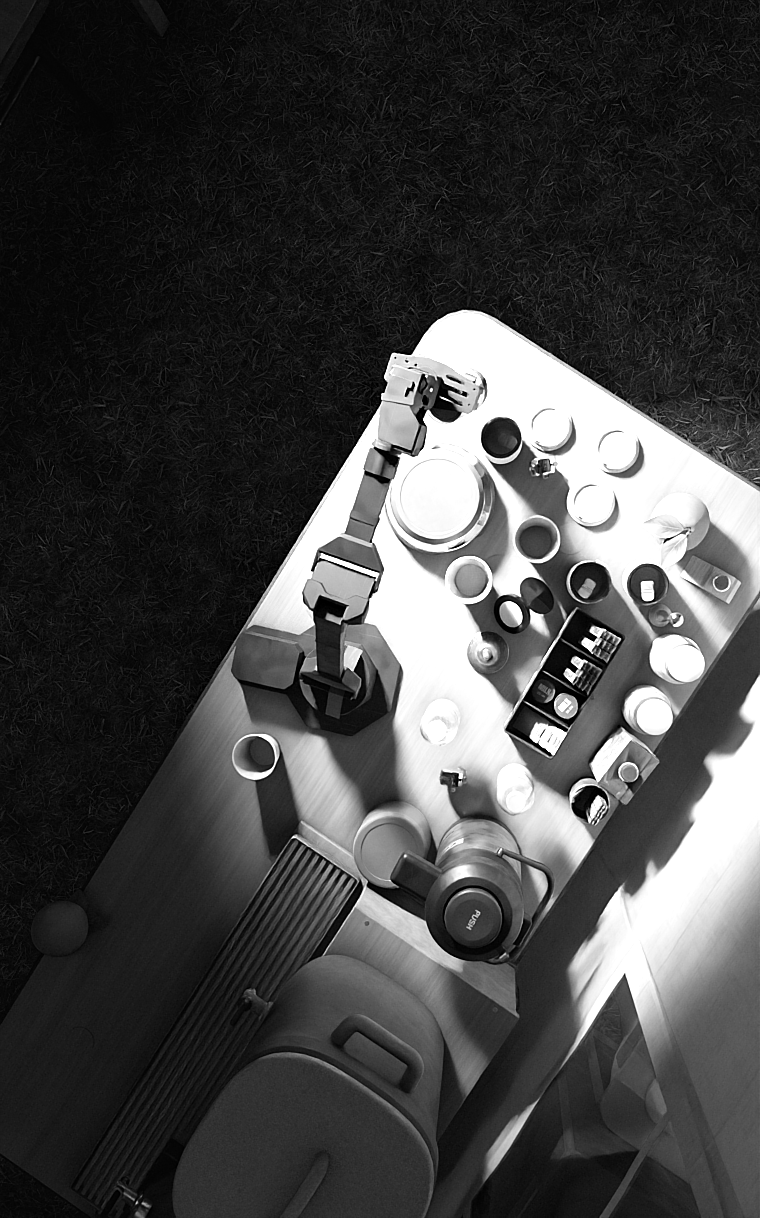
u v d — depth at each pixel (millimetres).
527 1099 1809
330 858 2030
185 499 2816
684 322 2697
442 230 2738
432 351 2015
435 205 2737
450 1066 1811
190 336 2800
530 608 1962
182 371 2805
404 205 2743
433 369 1706
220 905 2085
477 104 2720
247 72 2764
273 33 2753
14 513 2855
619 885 2079
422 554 2030
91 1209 2128
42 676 2864
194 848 2086
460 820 2026
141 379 2814
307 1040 1453
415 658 2038
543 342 2727
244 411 2795
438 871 1710
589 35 2681
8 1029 2129
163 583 2821
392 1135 1394
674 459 1986
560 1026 1886
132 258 2805
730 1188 1053
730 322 2688
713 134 2675
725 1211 1035
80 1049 2119
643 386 2711
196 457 2795
